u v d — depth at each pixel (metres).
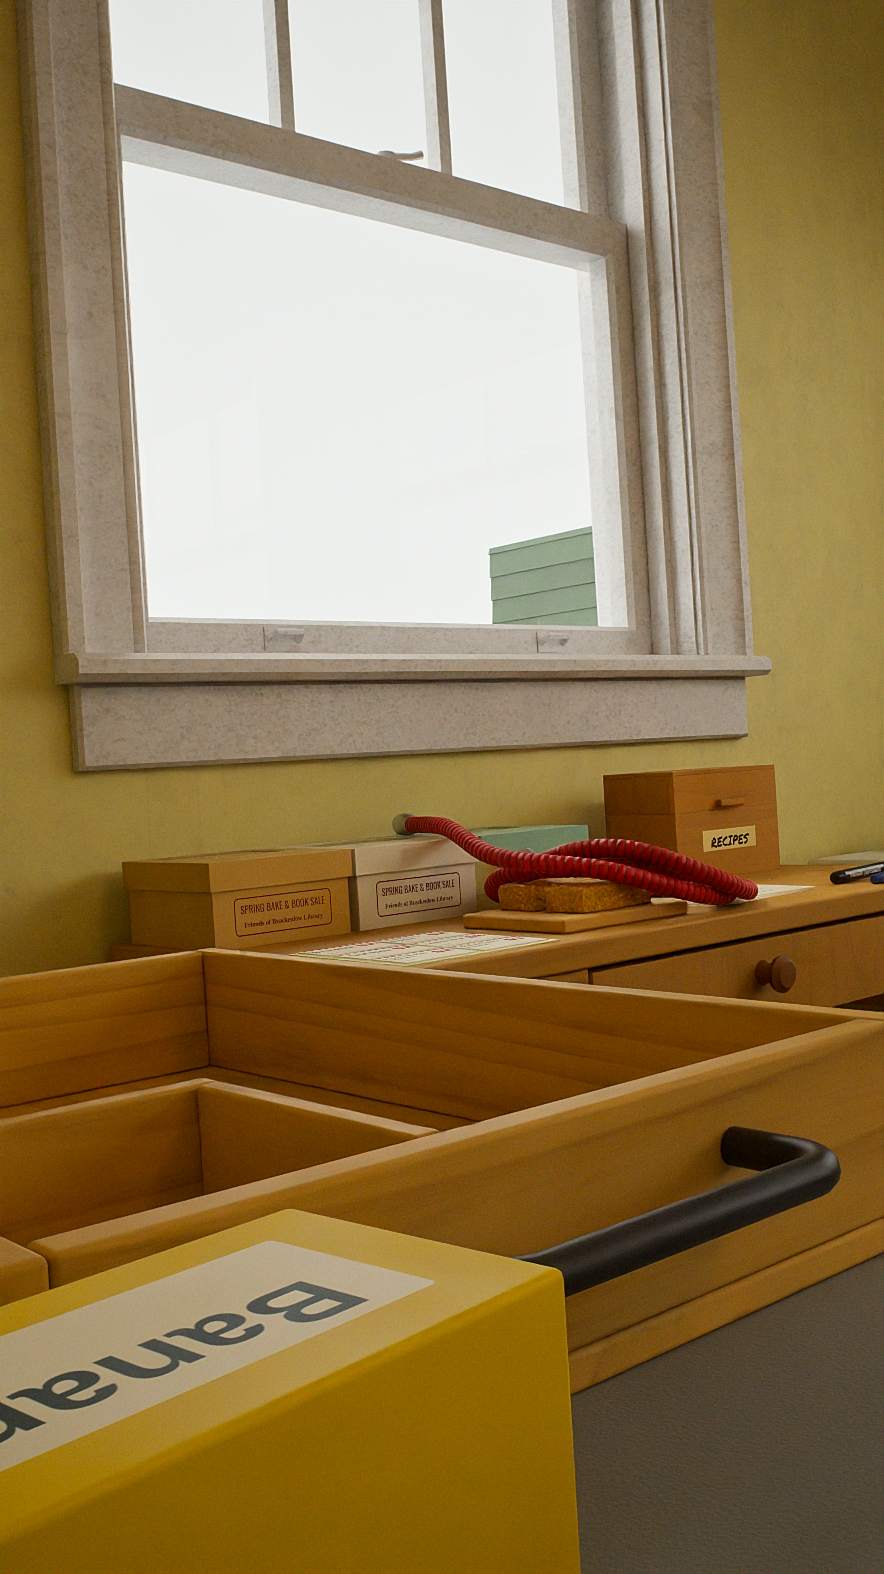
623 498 1.851
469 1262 0.210
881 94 2.144
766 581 1.929
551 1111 0.342
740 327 1.911
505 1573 0.194
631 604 1.853
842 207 2.069
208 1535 0.158
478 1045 0.564
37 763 1.267
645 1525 0.280
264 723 1.401
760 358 1.936
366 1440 0.176
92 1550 0.148
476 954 1.069
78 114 1.293
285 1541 0.166
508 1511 0.195
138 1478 0.152
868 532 2.083
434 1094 0.585
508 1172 0.328
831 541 2.025
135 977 0.685
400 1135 0.331
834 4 2.075
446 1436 0.187
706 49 1.852
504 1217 0.327
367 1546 0.176
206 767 1.376
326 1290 0.202
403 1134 0.331
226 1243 0.226
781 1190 0.332
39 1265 0.256
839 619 2.031
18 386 1.266
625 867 1.212
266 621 1.500
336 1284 0.205
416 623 1.630
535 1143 0.334
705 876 1.231
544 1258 0.288
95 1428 0.162
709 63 1.853
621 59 1.853
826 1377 0.341
